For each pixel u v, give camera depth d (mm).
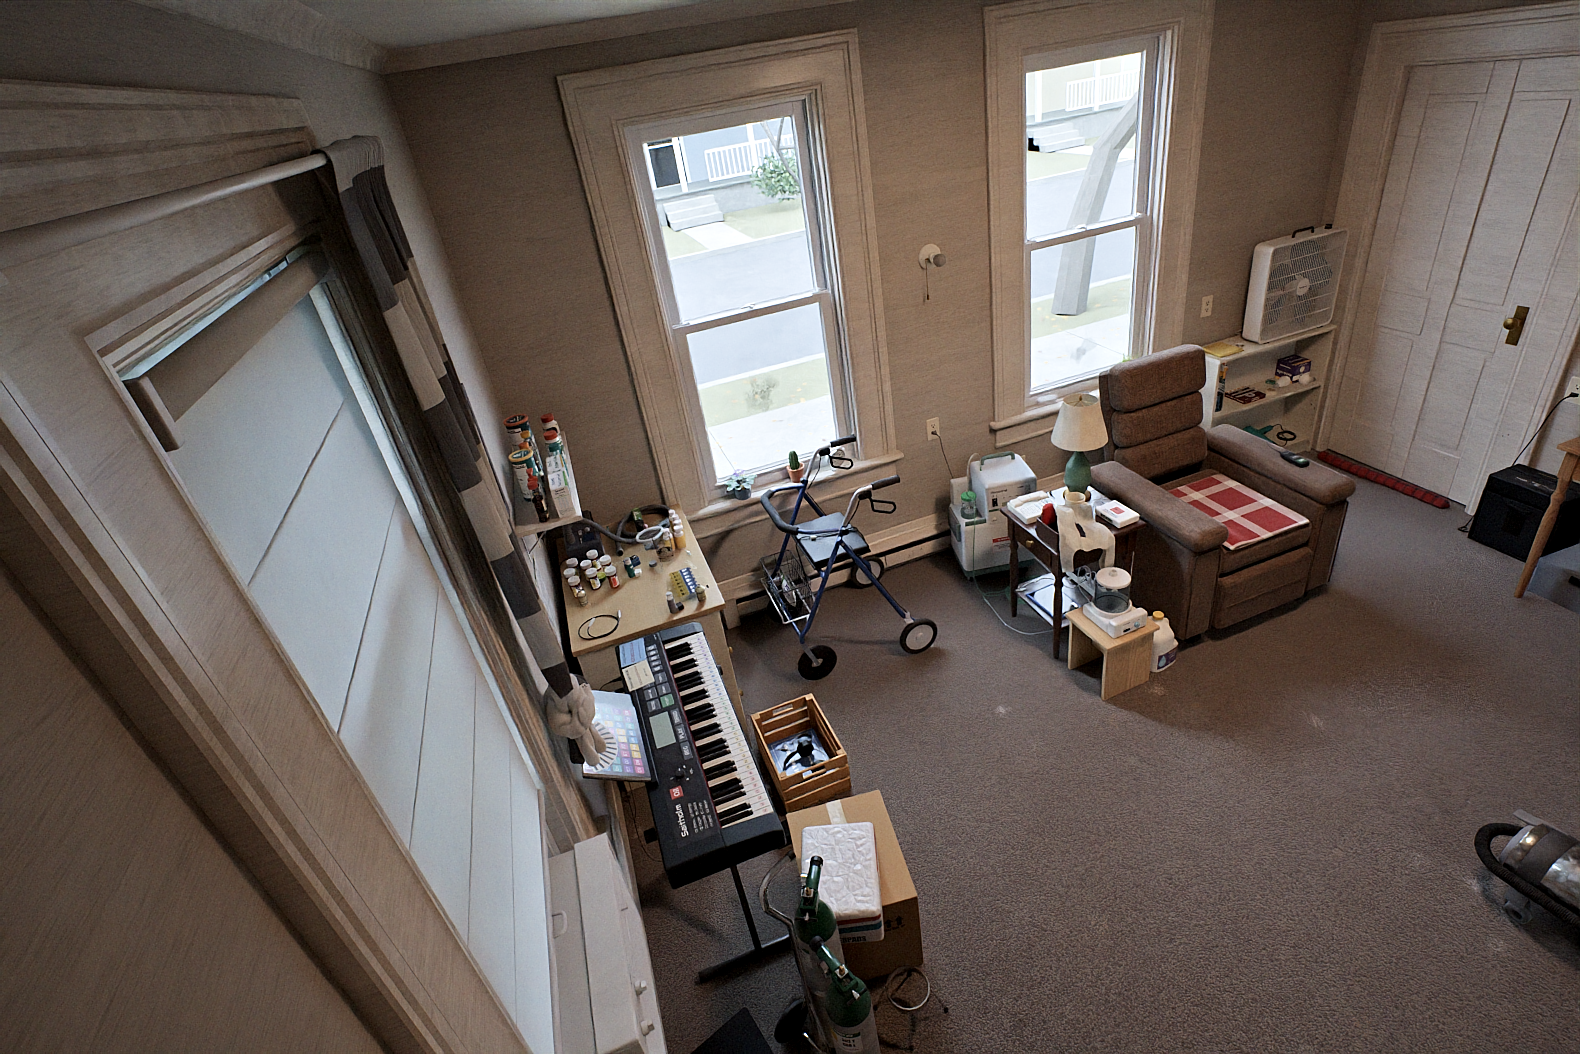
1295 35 3694
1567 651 3078
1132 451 3616
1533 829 2228
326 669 888
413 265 1581
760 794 2078
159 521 569
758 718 3155
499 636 1684
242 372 903
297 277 1063
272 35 1318
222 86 1029
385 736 1000
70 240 433
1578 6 3012
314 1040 597
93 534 474
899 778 3037
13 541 439
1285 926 2340
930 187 3428
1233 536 3205
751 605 3986
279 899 599
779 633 3916
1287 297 4230
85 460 509
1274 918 2365
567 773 2027
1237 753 2896
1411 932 2276
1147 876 2540
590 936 1545
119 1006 429
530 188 2921
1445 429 3954
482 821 1303
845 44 3043
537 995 1307
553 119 2849
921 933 2491
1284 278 4033
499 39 2660
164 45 883
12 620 435
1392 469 4275
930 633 3608
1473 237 3606
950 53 3208
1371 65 3750
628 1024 1388
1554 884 2146
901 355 3739
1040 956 2373
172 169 767
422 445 1505
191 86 924
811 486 3869
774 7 2915
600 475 3503
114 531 508
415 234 2303
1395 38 3633
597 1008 1420
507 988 1168
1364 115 3848
